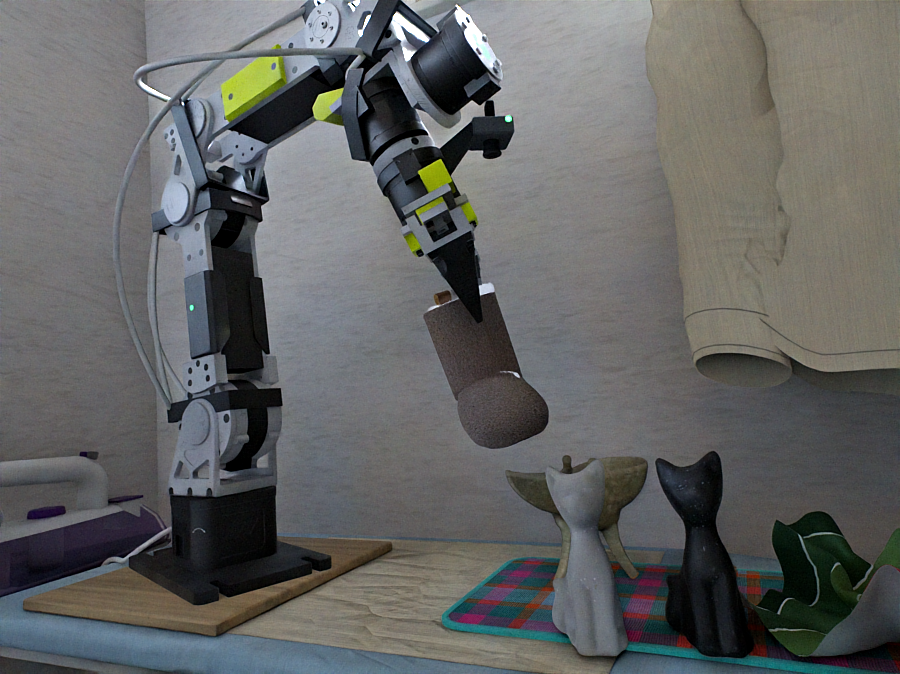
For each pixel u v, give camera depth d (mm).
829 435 592
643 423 666
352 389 835
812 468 596
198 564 568
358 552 633
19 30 874
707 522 374
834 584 394
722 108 534
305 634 446
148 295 687
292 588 530
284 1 932
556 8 741
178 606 503
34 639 520
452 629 435
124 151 1000
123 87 1013
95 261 932
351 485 826
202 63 1002
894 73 494
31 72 881
